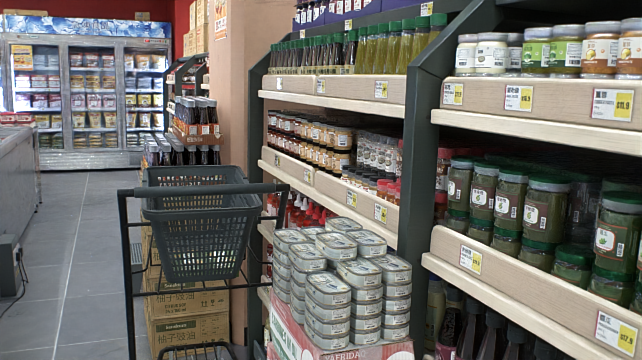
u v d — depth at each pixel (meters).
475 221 0.981
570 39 0.764
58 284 3.311
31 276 3.424
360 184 1.455
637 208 0.687
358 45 1.433
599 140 0.679
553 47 0.785
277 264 1.188
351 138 1.576
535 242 0.845
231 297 2.611
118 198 1.402
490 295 0.896
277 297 1.206
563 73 0.778
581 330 0.734
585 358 0.712
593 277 0.741
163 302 2.430
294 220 1.988
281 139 2.069
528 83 0.811
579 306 0.736
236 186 1.482
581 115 0.720
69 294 3.167
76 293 3.186
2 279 3.052
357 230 1.144
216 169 2.017
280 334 1.187
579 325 0.737
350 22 1.679
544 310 0.799
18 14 6.585
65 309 2.961
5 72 6.558
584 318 0.729
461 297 1.087
